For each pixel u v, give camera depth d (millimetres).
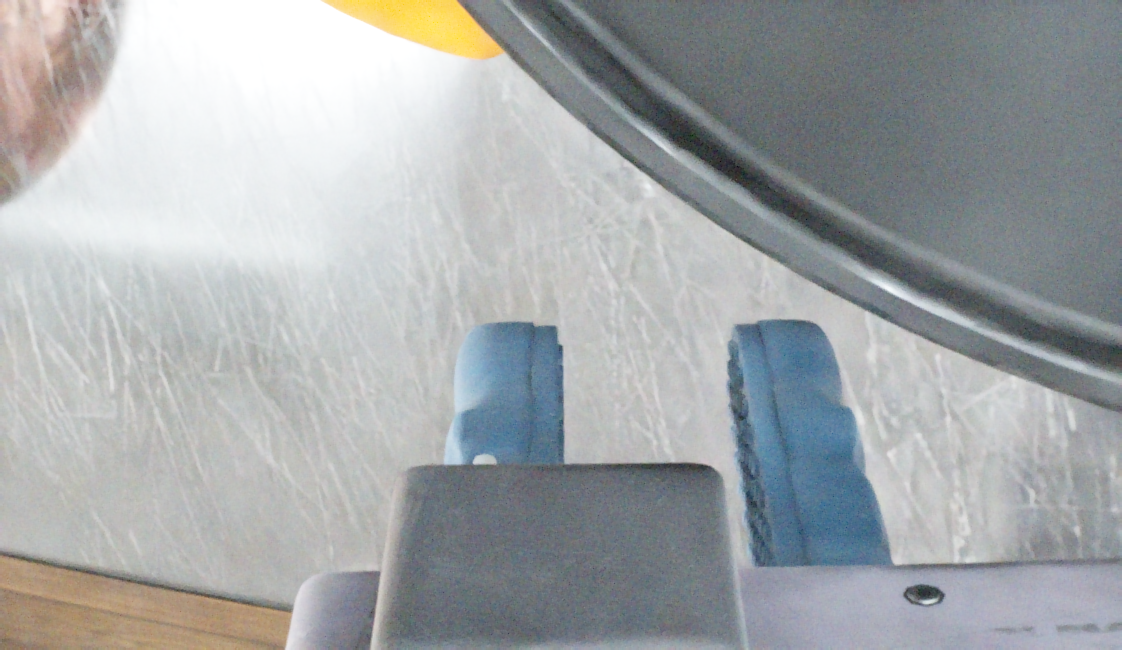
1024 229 242
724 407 476
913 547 474
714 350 471
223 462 536
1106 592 195
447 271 488
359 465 521
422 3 419
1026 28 232
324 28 472
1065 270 243
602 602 164
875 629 190
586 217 469
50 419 552
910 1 236
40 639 1882
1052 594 195
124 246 519
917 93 240
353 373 509
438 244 485
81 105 506
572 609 163
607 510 178
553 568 169
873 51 240
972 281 247
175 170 503
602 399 487
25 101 511
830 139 247
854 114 244
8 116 515
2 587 1871
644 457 490
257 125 490
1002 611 193
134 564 564
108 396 541
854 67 242
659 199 460
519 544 173
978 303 243
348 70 475
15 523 574
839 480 235
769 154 250
